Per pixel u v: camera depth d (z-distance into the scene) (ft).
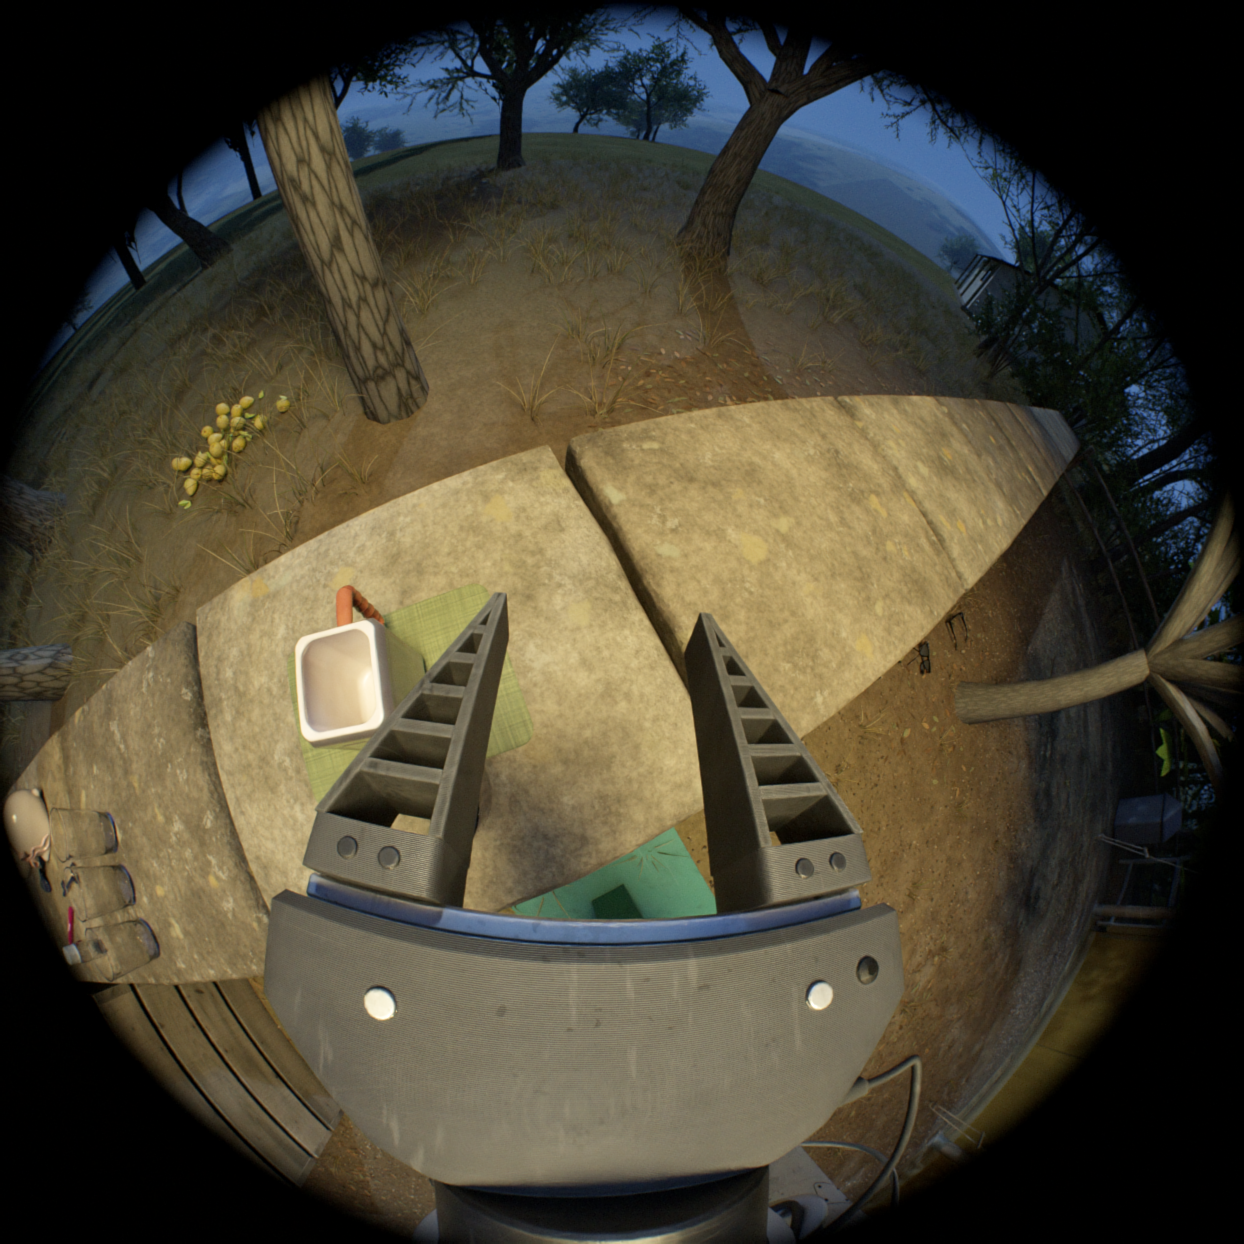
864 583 1.474
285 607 1.083
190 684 0.948
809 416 1.759
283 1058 1.522
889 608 1.463
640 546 1.343
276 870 0.834
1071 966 2.983
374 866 0.184
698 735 0.384
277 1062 1.410
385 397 3.657
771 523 1.470
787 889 0.208
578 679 1.180
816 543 1.485
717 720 0.340
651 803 1.105
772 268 7.375
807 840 0.289
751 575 1.380
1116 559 6.313
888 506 1.665
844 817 0.250
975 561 1.725
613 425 4.508
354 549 1.182
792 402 1.771
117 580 2.617
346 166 1.031
